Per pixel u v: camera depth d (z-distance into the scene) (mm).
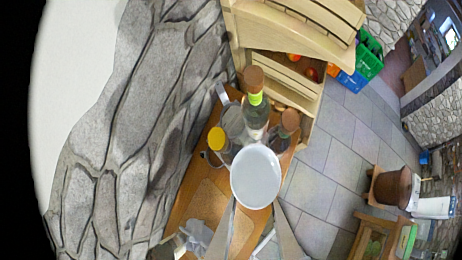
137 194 234
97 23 66
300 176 1357
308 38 269
